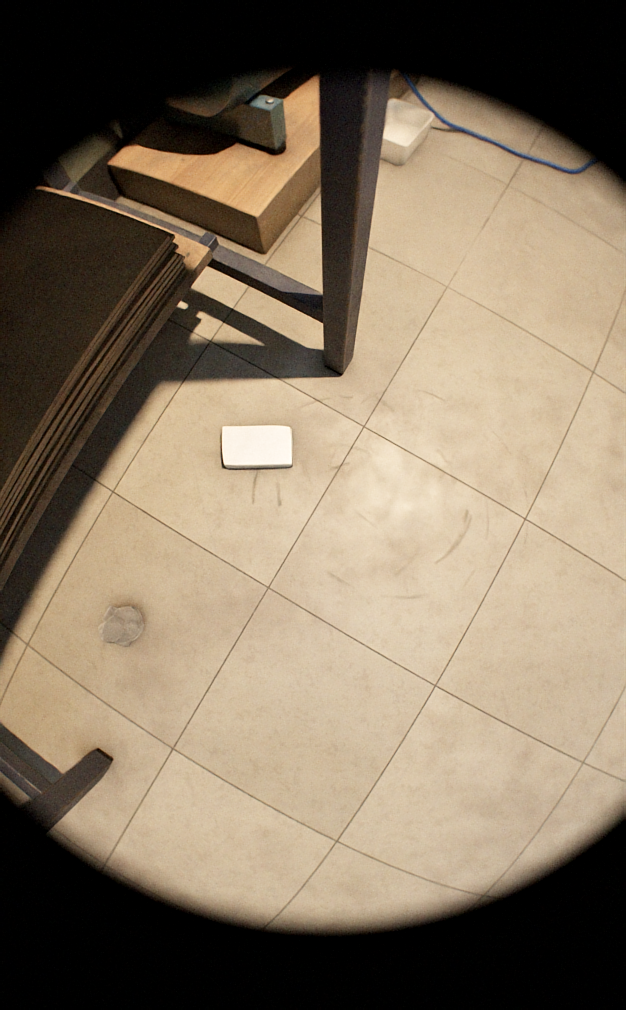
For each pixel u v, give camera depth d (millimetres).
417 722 619
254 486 664
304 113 645
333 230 360
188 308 702
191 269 495
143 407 680
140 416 679
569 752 610
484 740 615
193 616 640
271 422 676
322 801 604
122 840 592
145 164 633
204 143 637
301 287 534
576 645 632
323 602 642
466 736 616
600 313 701
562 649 631
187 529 656
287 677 628
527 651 631
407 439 672
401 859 590
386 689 626
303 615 640
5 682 625
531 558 649
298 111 646
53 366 413
